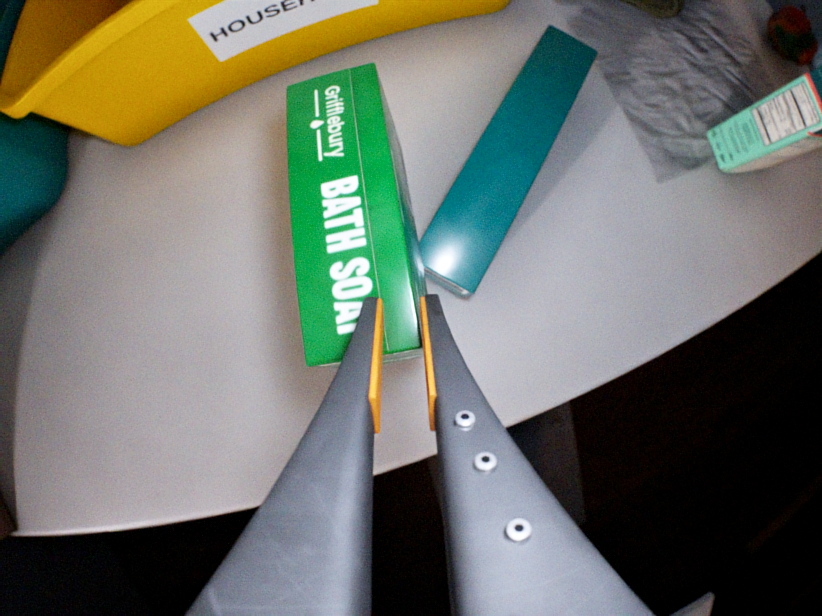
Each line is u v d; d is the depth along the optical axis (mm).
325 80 119
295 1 182
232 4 161
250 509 979
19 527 243
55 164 229
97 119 189
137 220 255
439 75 262
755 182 268
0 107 115
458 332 259
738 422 1020
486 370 259
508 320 260
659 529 1007
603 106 265
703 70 268
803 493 1011
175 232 255
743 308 1025
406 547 988
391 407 257
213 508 253
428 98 261
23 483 245
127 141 238
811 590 1032
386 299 106
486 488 53
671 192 265
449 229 212
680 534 1009
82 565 693
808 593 1031
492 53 263
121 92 181
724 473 1016
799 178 271
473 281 212
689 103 267
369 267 107
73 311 252
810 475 1031
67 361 251
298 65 260
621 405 1009
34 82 116
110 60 148
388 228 109
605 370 261
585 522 1001
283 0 177
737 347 1023
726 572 981
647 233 264
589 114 264
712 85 268
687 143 266
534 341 260
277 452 255
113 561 832
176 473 252
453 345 85
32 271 250
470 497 52
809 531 989
